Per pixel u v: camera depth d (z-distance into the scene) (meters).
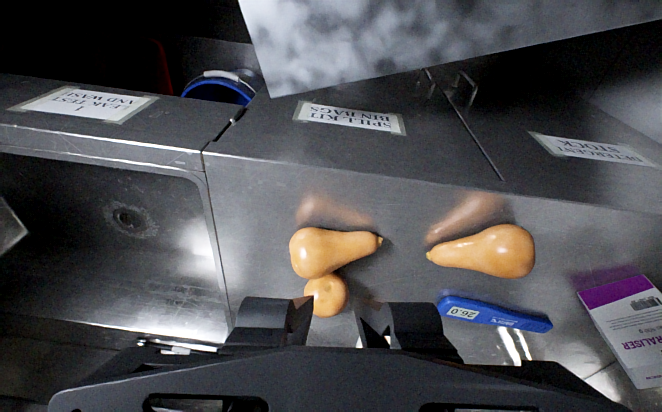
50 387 0.656
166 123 0.402
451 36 0.306
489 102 0.625
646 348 0.360
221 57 0.951
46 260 0.761
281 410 0.075
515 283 0.445
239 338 0.105
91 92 0.454
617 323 0.391
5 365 0.680
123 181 0.675
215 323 0.682
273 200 0.385
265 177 0.363
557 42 0.854
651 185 0.409
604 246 0.384
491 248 0.340
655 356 0.351
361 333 0.165
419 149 0.421
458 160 0.407
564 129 0.546
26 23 0.939
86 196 0.715
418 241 0.408
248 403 0.092
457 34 0.305
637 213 0.348
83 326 0.664
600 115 0.636
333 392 0.075
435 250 0.393
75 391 0.076
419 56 0.320
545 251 0.399
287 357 0.075
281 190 0.374
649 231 0.363
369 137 0.434
